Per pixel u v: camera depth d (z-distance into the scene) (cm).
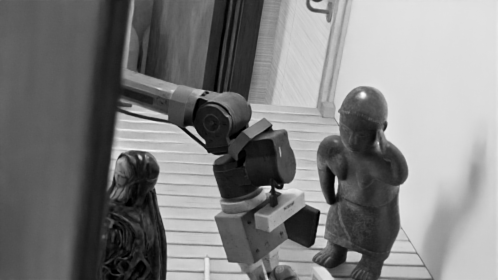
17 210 45.8
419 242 252.8
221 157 200.8
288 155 196.3
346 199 237.0
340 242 241.1
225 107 194.4
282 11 384.7
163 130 287.5
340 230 240.2
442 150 244.3
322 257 243.8
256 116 302.1
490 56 226.1
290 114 307.1
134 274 220.3
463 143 235.1
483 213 225.4
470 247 229.8
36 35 43.4
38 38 43.4
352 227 238.5
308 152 288.3
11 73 43.7
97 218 53.1
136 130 285.7
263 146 193.9
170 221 250.3
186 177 268.3
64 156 45.3
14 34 43.2
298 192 199.1
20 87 44.0
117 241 219.9
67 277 47.2
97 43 43.9
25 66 43.7
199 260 238.6
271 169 193.7
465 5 237.6
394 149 224.7
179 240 244.2
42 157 45.2
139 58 507.7
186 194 261.6
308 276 240.2
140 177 216.3
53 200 45.9
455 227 236.6
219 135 195.2
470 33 234.8
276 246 202.7
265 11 387.2
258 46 391.3
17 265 46.6
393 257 250.5
